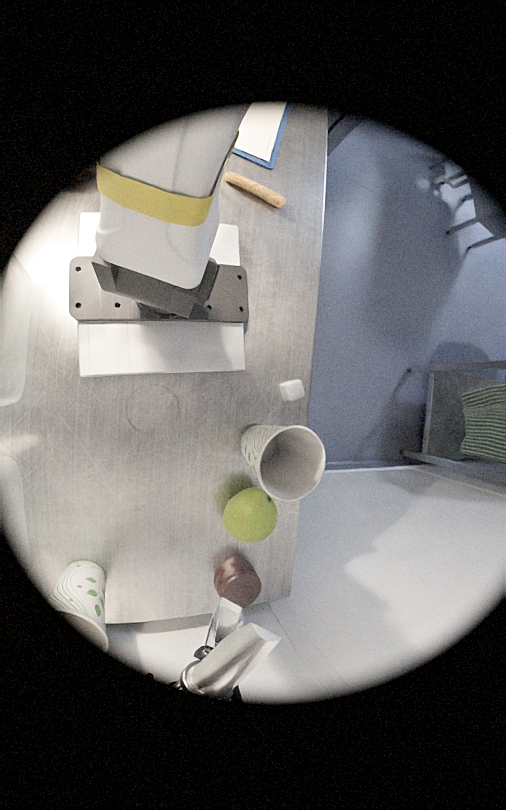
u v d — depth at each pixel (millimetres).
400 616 398
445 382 1577
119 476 301
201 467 340
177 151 71
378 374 1607
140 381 306
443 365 1460
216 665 100
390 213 1603
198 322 312
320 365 1436
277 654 320
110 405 294
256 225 352
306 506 873
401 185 1643
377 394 1611
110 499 298
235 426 356
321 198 391
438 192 1819
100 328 271
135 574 311
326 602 434
